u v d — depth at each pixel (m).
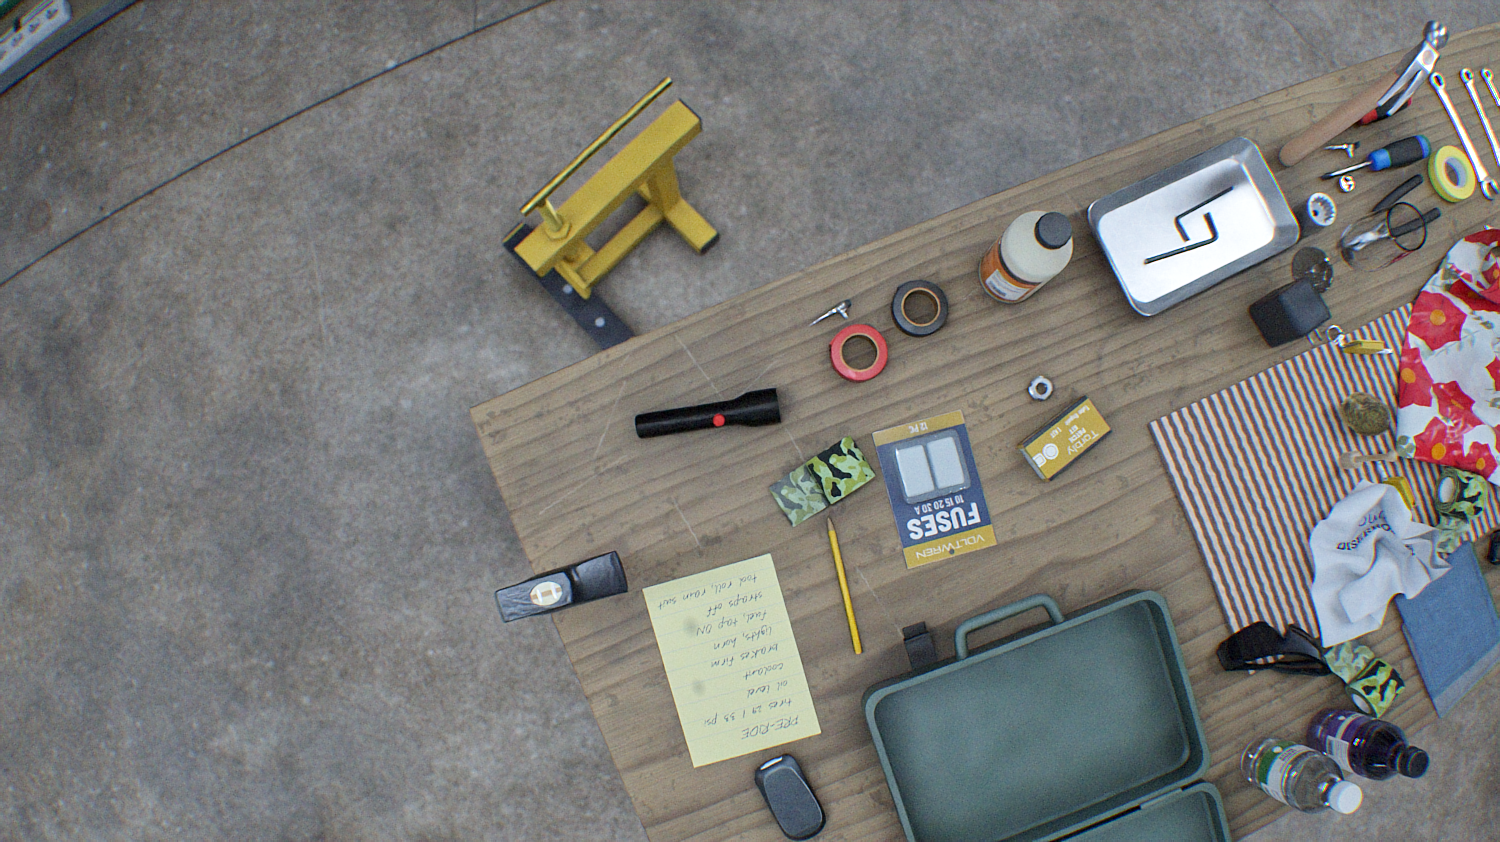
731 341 1.145
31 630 1.971
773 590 1.127
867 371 1.124
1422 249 1.155
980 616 1.089
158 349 2.012
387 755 1.960
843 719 1.119
